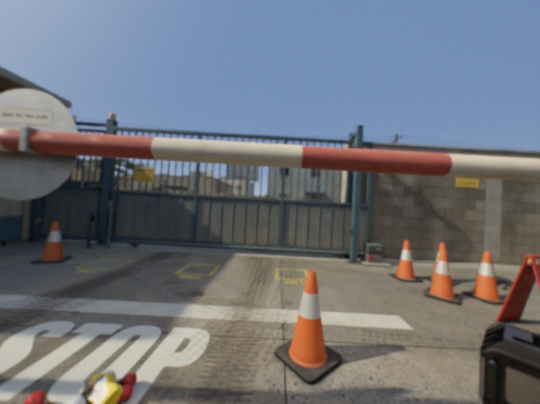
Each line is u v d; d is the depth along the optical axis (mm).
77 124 3888
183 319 1557
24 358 1109
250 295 2033
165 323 1494
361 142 3560
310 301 1199
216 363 1149
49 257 2688
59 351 1170
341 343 1380
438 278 2252
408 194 4035
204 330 1436
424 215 4027
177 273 2529
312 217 3766
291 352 1217
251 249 3718
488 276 2251
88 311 1591
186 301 1839
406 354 1308
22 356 1120
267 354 1240
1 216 3490
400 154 688
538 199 4048
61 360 1108
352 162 684
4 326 1362
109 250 3438
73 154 703
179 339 1328
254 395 969
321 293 2175
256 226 3755
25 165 752
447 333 1567
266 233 3745
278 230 3756
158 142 680
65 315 1524
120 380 1008
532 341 574
